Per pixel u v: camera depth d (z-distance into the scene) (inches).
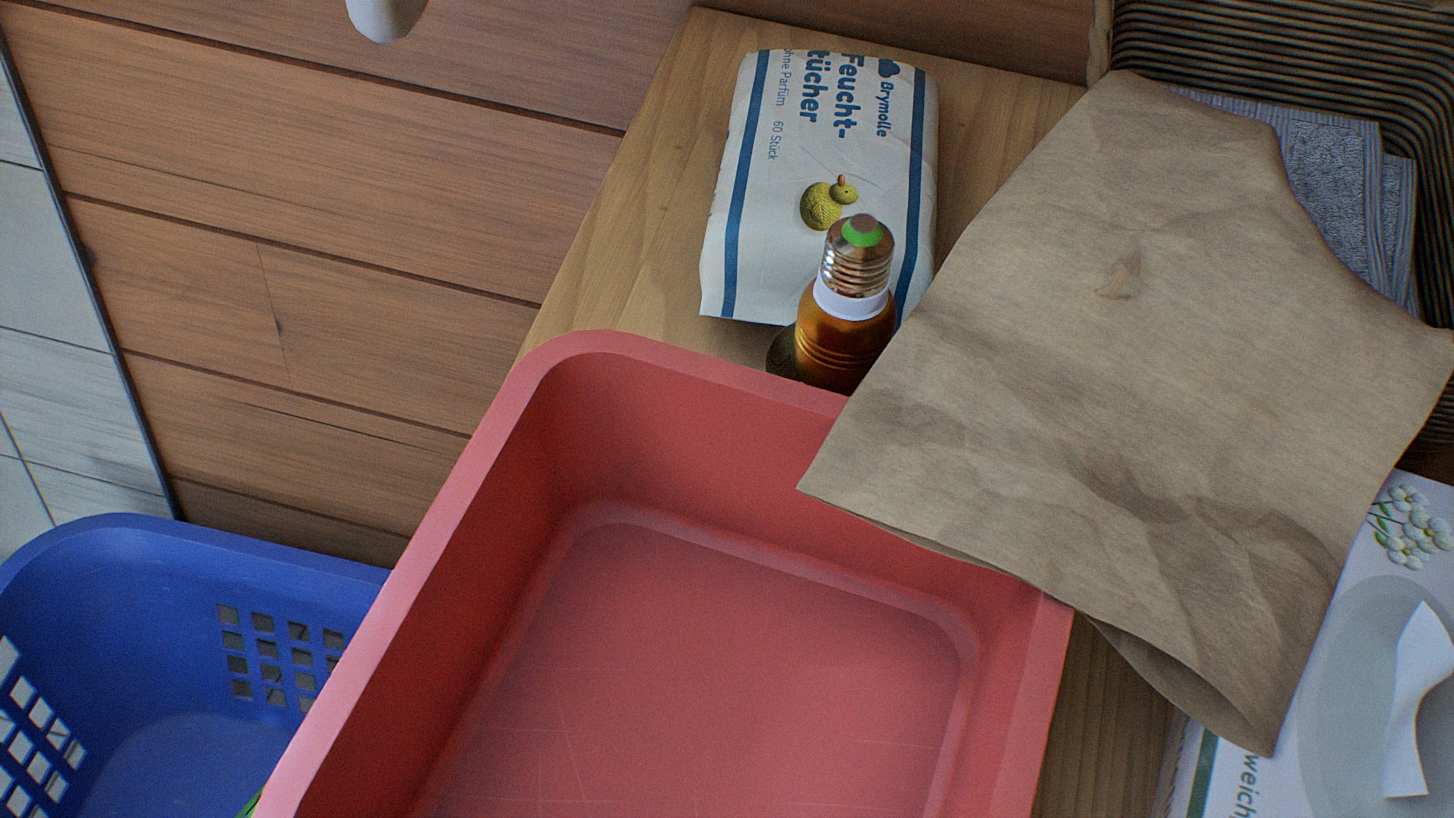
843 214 25.16
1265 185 21.91
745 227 24.92
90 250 44.93
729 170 26.10
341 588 50.44
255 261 43.24
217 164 40.54
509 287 41.16
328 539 54.13
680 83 30.47
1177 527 20.11
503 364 43.79
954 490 19.62
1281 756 18.72
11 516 58.40
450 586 19.20
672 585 22.39
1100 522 19.63
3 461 55.24
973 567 21.55
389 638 17.82
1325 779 18.53
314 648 52.98
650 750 20.61
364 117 37.75
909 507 19.50
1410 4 26.93
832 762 20.66
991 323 22.12
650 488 22.78
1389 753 18.61
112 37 37.99
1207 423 21.56
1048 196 22.47
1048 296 21.97
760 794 20.28
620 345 21.13
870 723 21.08
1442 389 20.89
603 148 36.41
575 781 20.24
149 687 55.61
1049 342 21.91
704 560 22.72
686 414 21.43
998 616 21.31
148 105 39.52
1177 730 20.71
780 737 20.86
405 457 48.81
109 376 49.03
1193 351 21.45
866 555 22.19
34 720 56.63
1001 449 20.15
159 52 37.94
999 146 29.78
